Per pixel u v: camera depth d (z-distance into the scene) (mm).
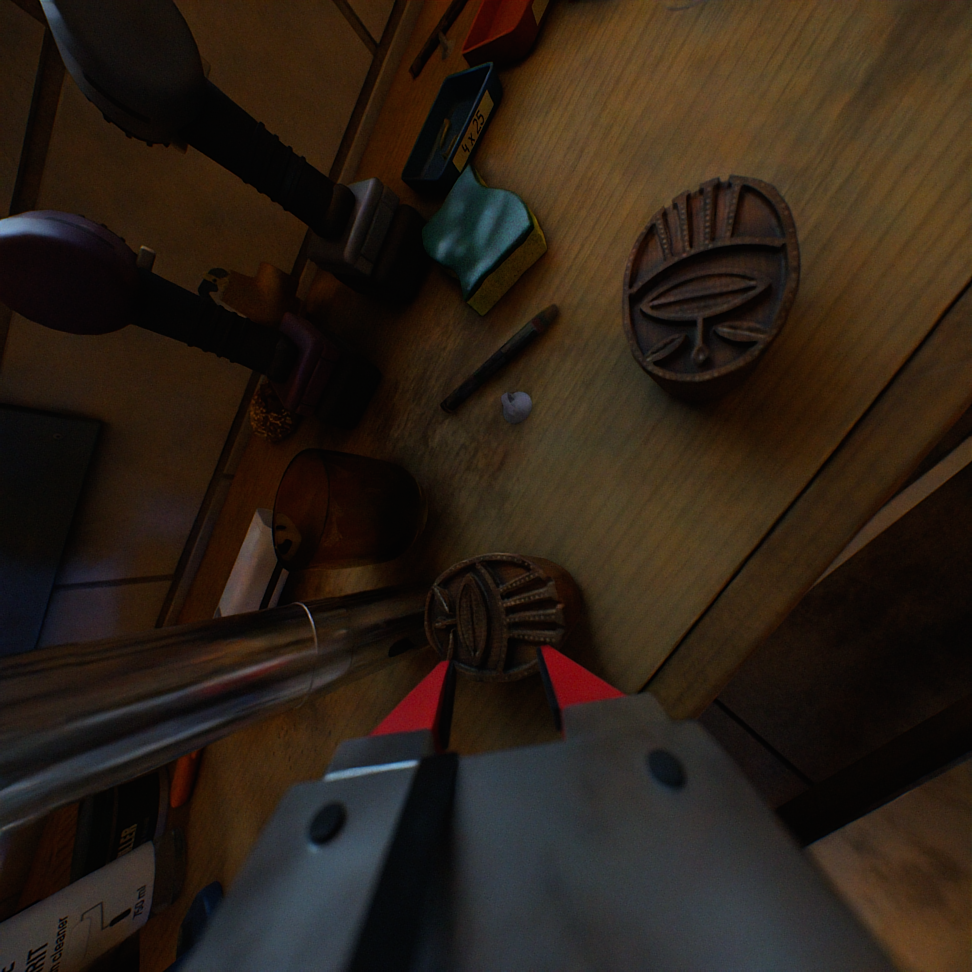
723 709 765
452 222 246
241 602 297
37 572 436
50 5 146
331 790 62
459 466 233
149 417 444
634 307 140
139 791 457
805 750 676
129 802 443
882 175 124
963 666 580
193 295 239
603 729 74
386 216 265
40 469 390
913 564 633
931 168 116
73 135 307
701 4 181
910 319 113
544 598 142
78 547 464
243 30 339
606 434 172
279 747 314
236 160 221
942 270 111
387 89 436
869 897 170
